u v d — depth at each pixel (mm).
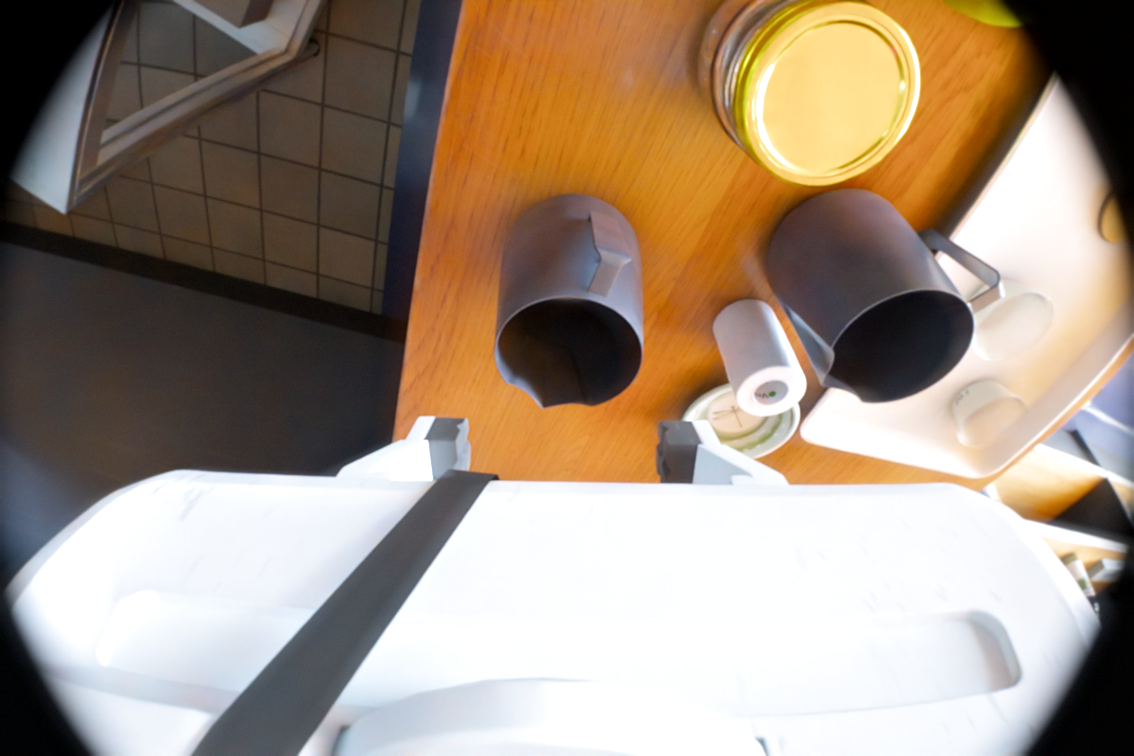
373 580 75
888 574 84
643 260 345
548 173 307
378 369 1341
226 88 719
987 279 240
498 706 50
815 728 60
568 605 79
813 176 208
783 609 78
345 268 1383
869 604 78
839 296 250
